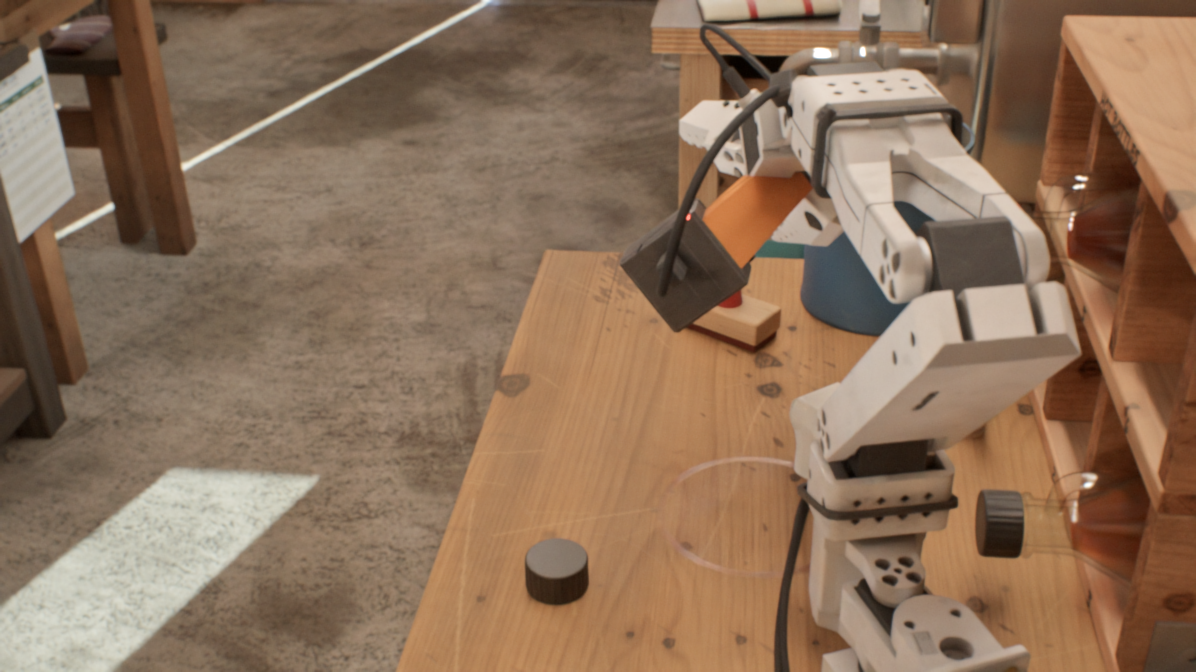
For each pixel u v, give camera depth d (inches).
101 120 113.95
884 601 21.27
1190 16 34.22
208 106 150.28
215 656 74.32
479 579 25.89
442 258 116.34
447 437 92.51
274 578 79.95
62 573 80.72
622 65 159.80
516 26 173.99
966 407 18.73
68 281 113.89
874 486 21.11
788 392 31.47
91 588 79.48
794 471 28.76
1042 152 36.52
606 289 36.09
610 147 137.58
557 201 126.23
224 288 112.25
